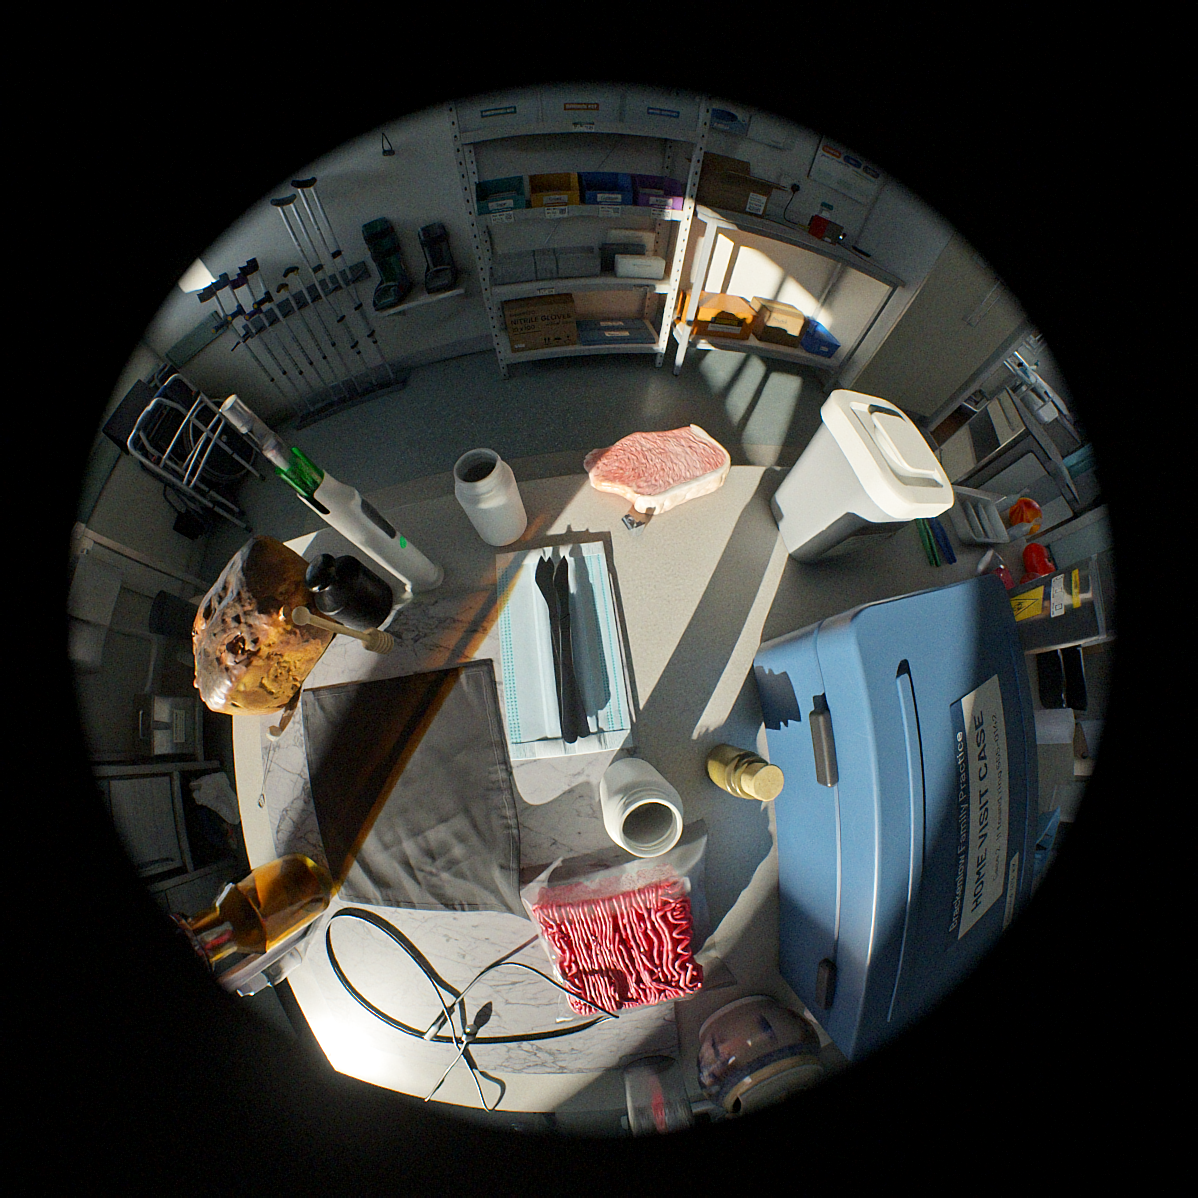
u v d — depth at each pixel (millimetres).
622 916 167
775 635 262
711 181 539
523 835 213
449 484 1244
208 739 879
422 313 1206
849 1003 76
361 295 970
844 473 184
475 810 216
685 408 1391
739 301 1164
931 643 134
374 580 237
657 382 1448
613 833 155
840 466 186
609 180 654
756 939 180
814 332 1344
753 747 235
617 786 170
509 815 215
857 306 1017
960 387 1110
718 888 200
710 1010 155
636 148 532
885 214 504
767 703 227
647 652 257
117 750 452
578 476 304
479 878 198
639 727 241
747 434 1355
